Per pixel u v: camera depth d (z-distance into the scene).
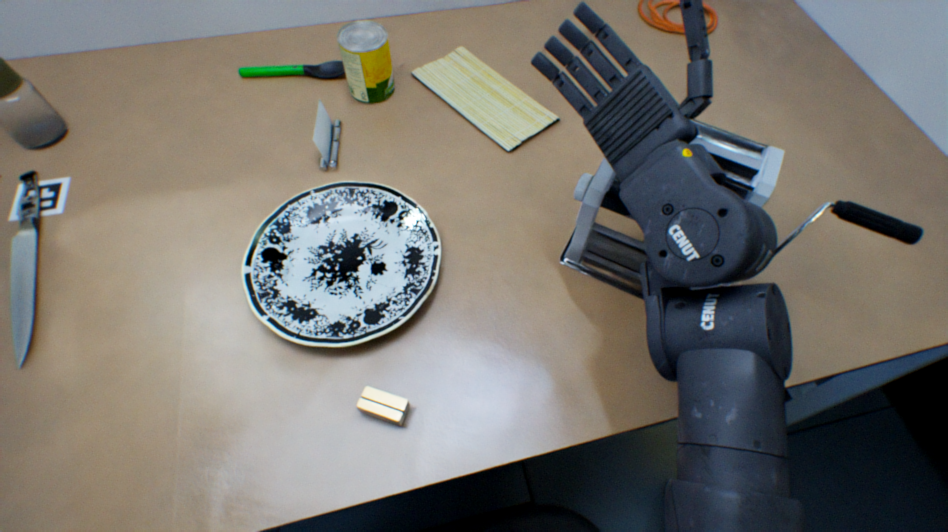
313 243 0.671
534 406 0.577
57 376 0.573
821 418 1.362
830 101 0.879
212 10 0.868
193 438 0.544
